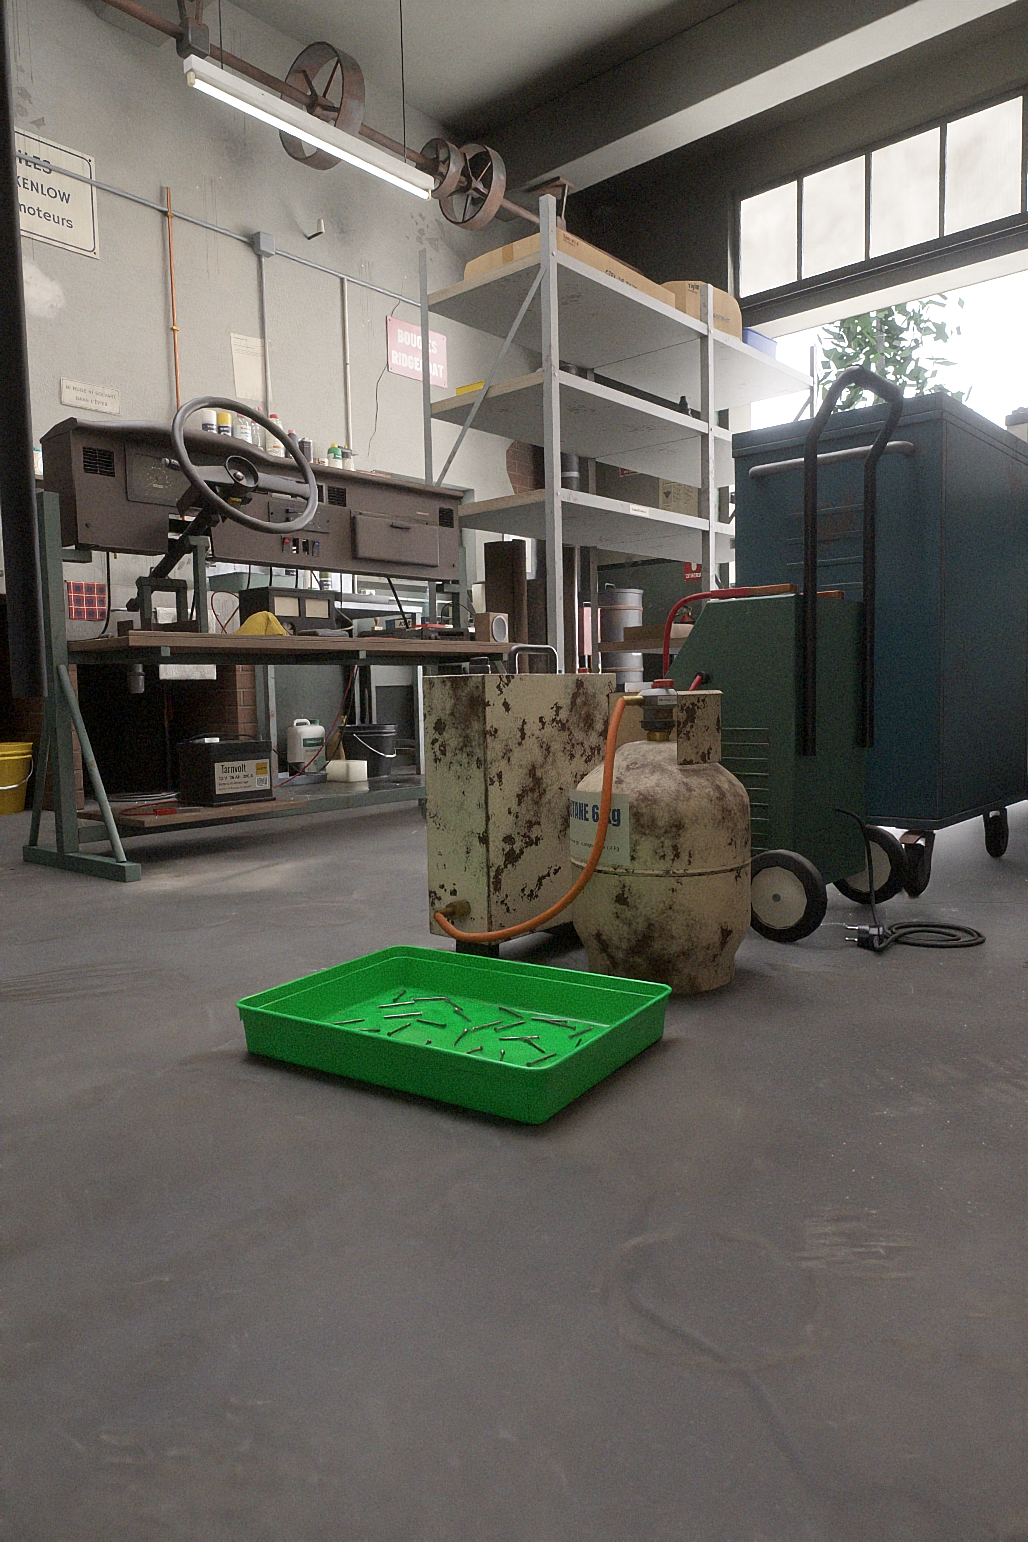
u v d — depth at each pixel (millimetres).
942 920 1749
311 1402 592
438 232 5835
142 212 4477
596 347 4090
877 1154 887
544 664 3870
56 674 2452
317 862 2509
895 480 1908
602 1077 1059
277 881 2264
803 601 1615
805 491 1597
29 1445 563
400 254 5623
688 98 5053
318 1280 716
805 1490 519
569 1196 826
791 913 1603
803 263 6006
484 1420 575
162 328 4569
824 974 1438
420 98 5573
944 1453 542
